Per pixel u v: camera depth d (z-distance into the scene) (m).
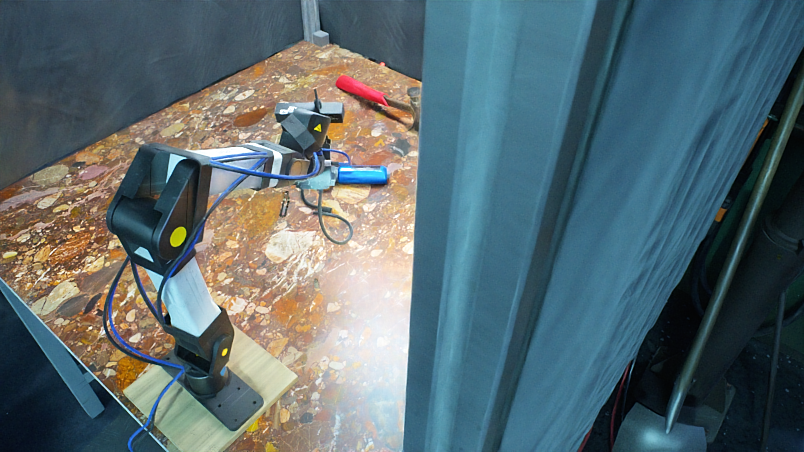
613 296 0.242
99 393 1.940
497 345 0.190
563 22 0.115
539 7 0.117
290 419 0.963
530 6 0.118
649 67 0.125
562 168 0.143
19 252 1.216
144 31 1.478
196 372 0.929
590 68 0.126
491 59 0.142
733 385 2.012
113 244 1.240
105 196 1.350
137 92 1.541
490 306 0.181
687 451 1.627
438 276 0.190
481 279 0.176
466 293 0.201
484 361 0.199
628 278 0.322
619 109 0.126
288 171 0.912
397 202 1.361
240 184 0.835
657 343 2.146
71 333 1.073
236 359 1.028
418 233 0.184
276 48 1.866
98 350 1.049
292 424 0.957
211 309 0.873
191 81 1.658
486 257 0.169
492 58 0.142
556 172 0.141
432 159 0.161
